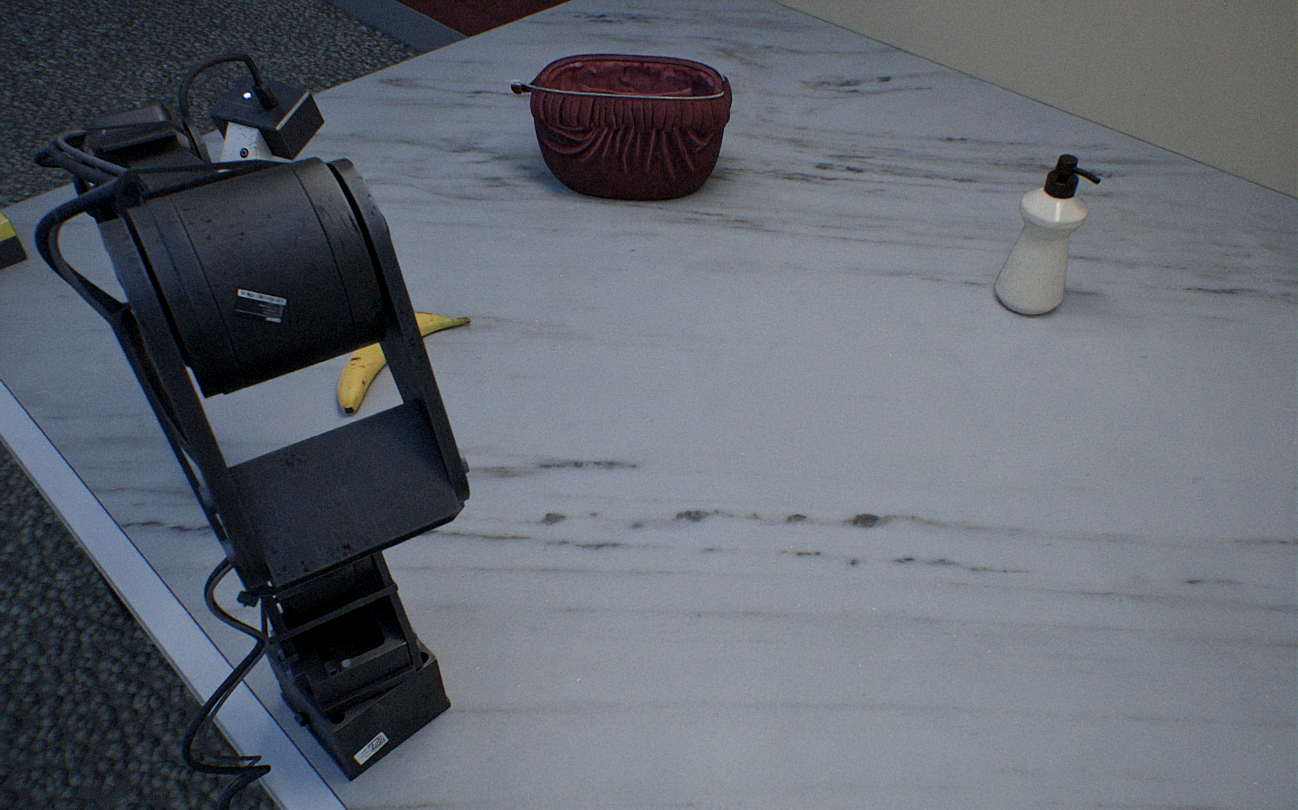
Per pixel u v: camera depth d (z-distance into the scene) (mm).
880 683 820
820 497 961
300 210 340
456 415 1040
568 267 1221
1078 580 892
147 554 912
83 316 1154
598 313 1159
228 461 994
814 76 1577
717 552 914
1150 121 1415
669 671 827
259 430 1024
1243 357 1105
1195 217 1298
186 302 325
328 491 368
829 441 1014
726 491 966
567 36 1678
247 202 337
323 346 356
